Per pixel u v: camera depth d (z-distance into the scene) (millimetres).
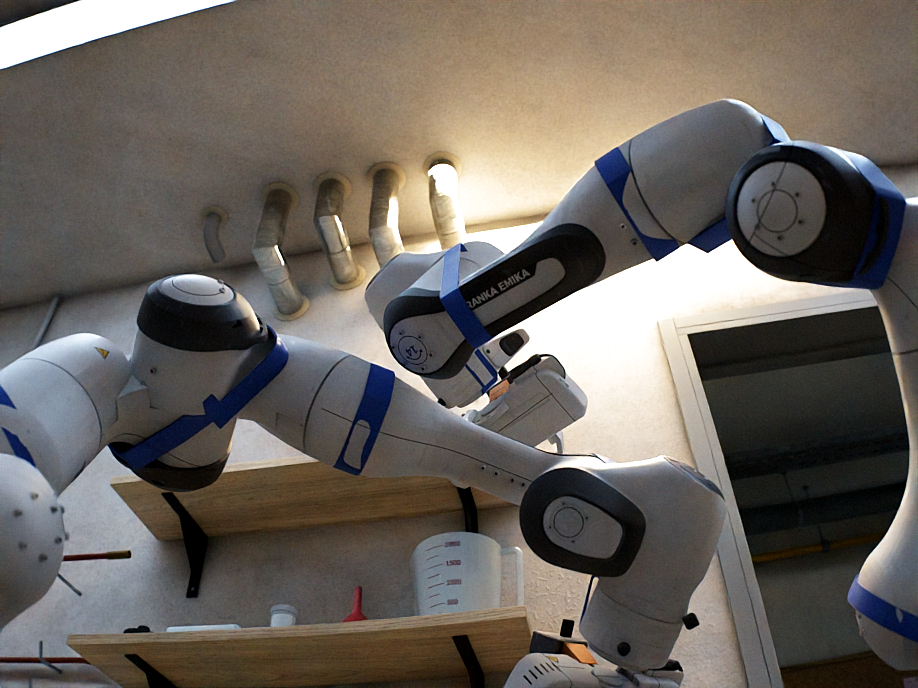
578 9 1751
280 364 749
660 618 659
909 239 528
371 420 732
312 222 2176
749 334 1763
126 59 1798
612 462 798
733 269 1887
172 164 2022
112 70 1816
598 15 1762
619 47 1819
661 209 665
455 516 1560
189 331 677
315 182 2075
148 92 1867
